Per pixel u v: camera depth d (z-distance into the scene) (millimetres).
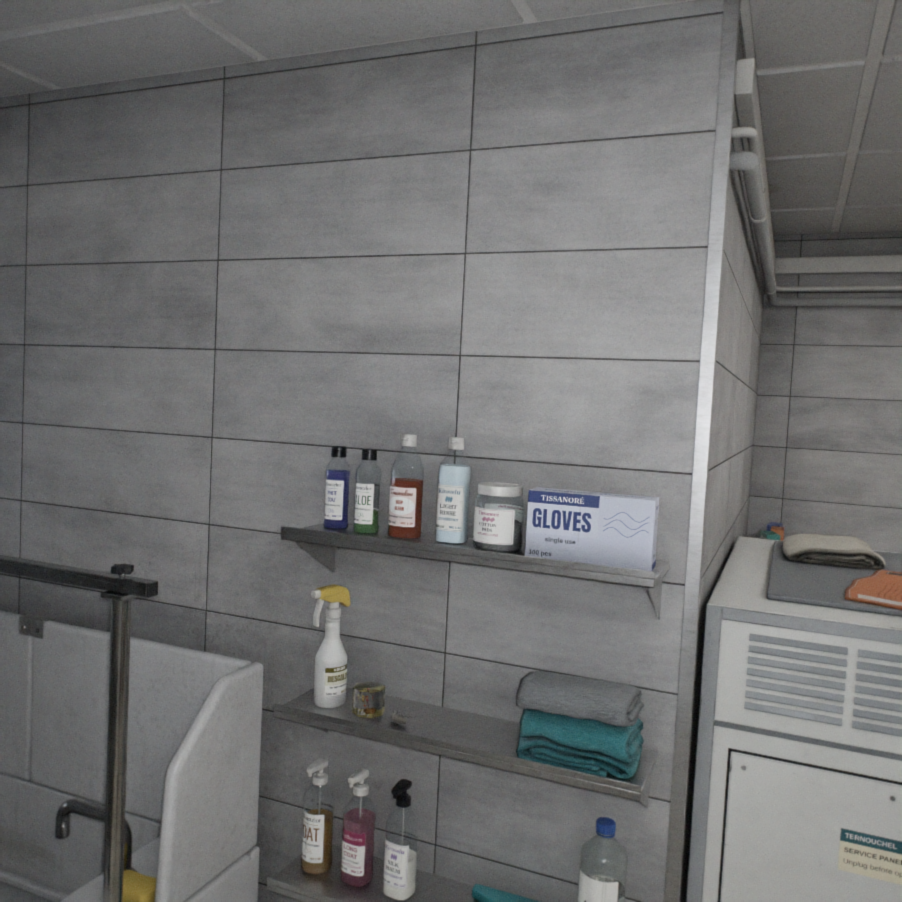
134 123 1918
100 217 1968
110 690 1384
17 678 1974
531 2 1447
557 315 1538
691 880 1531
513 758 1404
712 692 1505
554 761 1396
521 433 1573
